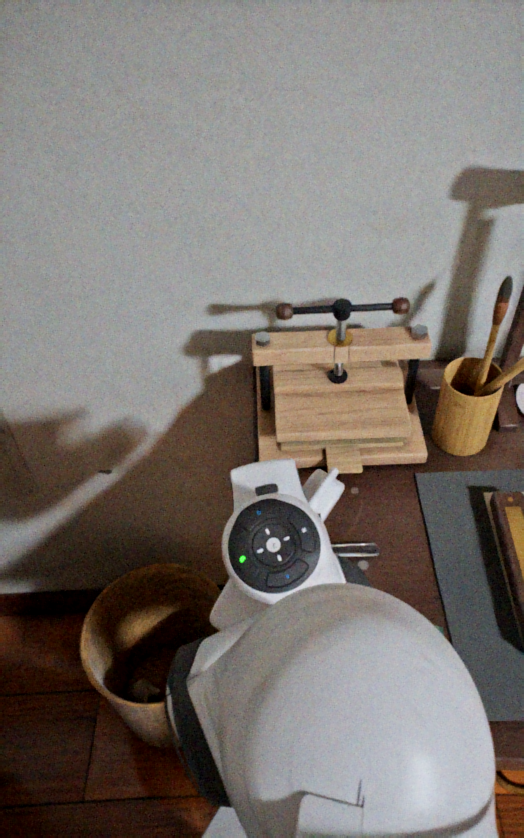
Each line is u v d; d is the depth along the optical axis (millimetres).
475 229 948
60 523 1441
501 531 879
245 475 704
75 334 1072
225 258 974
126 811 1429
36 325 1059
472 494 945
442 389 939
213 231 943
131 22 765
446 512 928
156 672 1582
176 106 826
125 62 793
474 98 826
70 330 1067
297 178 890
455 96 824
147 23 766
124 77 804
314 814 234
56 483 1343
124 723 1530
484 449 996
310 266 985
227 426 1230
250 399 1180
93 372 1131
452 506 934
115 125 842
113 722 1532
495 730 763
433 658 258
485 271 998
